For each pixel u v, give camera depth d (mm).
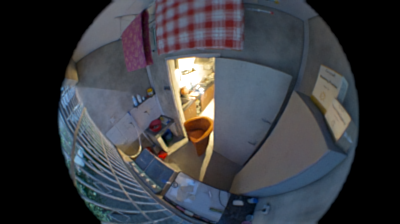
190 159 2057
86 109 480
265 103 856
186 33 245
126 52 404
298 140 274
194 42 264
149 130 1979
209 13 168
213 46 253
